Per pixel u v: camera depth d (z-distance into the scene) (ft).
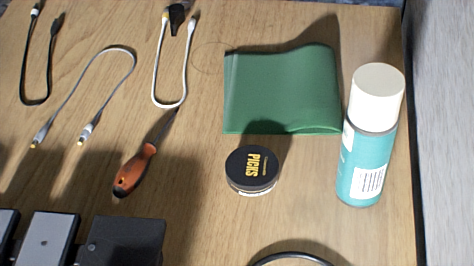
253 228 2.175
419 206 2.366
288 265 2.074
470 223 1.644
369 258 2.085
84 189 2.305
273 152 2.404
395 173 2.323
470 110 1.738
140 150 2.341
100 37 2.894
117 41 2.872
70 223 2.064
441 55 2.191
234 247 2.125
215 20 2.960
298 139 2.446
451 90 1.991
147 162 2.304
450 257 1.827
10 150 2.441
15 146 2.455
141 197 2.275
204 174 2.340
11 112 2.581
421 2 2.702
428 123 2.324
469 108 1.750
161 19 2.974
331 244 2.125
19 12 3.036
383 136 1.941
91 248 1.997
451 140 1.935
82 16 3.004
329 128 2.432
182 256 2.106
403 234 2.145
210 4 3.045
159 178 2.332
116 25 2.951
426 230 2.200
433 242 2.071
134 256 1.980
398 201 2.238
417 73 2.655
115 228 2.053
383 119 1.890
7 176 2.355
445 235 1.911
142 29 2.927
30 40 2.891
